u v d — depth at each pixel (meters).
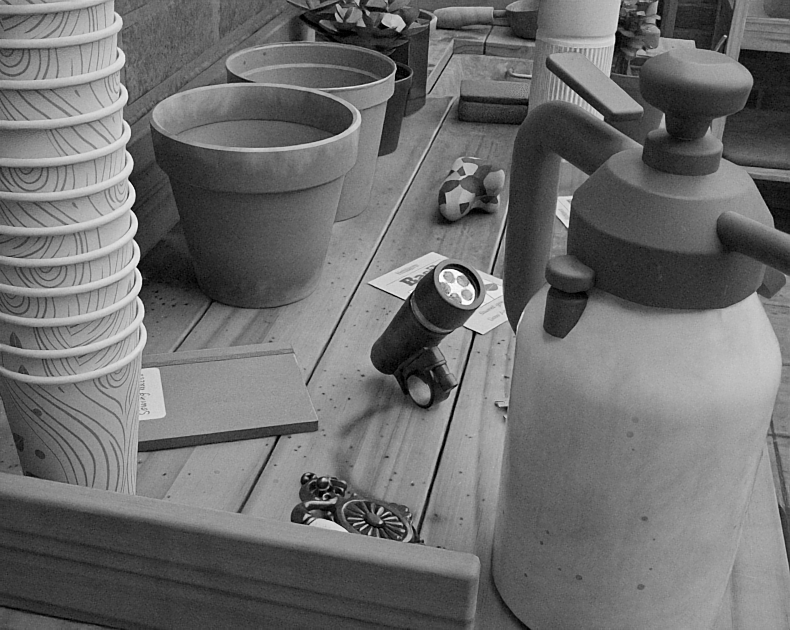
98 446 0.538
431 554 0.460
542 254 0.566
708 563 0.484
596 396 0.443
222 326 0.778
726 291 0.430
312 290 0.826
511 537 0.513
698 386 0.434
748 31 2.695
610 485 0.457
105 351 0.513
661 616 0.490
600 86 0.489
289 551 0.465
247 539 0.468
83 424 0.526
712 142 0.437
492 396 0.710
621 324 0.441
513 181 0.553
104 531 0.483
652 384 0.434
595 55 1.056
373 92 0.893
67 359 0.503
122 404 0.537
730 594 0.553
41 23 0.431
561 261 0.449
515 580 0.518
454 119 1.217
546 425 0.467
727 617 0.538
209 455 0.640
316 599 0.475
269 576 0.475
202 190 0.744
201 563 0.480
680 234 0.420
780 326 2.655
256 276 0.783
